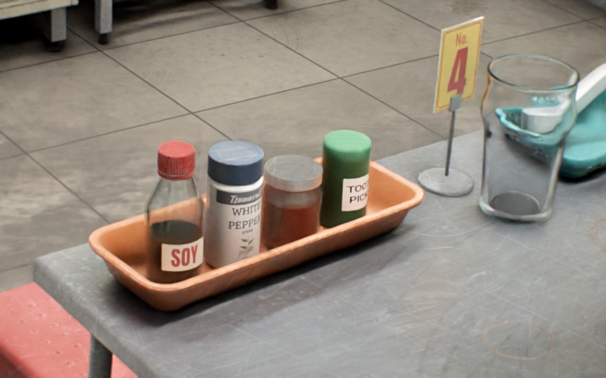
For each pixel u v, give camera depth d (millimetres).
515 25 4011
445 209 1536
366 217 1426
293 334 1321
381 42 3852
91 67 3618
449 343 1322
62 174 3135
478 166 1623
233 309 1350
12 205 3008
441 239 1482
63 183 3101
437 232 1494
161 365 1268
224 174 1355
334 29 3910
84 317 1347
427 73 3696
